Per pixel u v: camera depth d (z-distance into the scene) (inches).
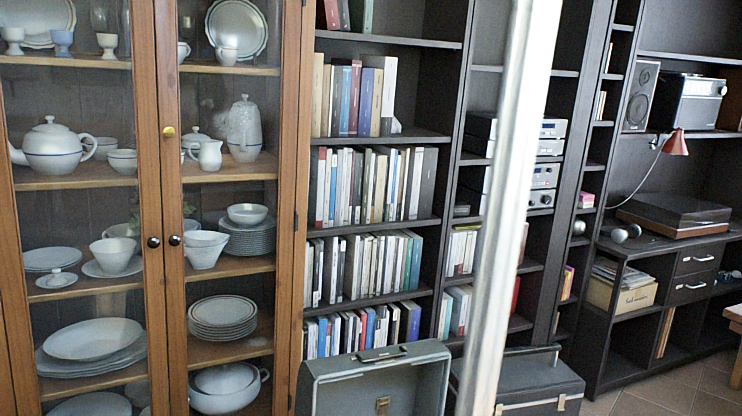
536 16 12.09
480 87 89.38
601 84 94.13
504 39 88.85
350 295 78.10
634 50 89.15
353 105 68.47
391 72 69.29
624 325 112.70
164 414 63.10
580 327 103.36
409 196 77.91
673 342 119.86
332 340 78.22
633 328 110.85
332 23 63.96
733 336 125.91
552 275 96.19
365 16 65.59
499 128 13.33
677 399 105.29
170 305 59.56
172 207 56.52
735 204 123.84
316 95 65.47
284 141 60.32
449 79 76.10
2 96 46.89
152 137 53.57
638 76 93.12
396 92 82.03
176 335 60.93
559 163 89.13
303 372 46.49
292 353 69.26
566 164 89.23
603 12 83.40
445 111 77.49
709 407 103.55
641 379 110.91
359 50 77.12
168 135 54.23
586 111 88.04
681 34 109.92
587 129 89.42
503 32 88.33
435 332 86.09
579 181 92.03
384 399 53.88
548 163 88.15
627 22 88.85
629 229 102.63
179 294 59.68
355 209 73.89
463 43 72.77
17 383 54.27
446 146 77.89
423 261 85.54
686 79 100.79
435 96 79.39
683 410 102.00
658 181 120.94
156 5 50.35
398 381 54.11
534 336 98.61
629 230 102.66
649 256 96.16
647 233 106.56
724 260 126.91
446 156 78.07
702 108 106.34
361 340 81.17
